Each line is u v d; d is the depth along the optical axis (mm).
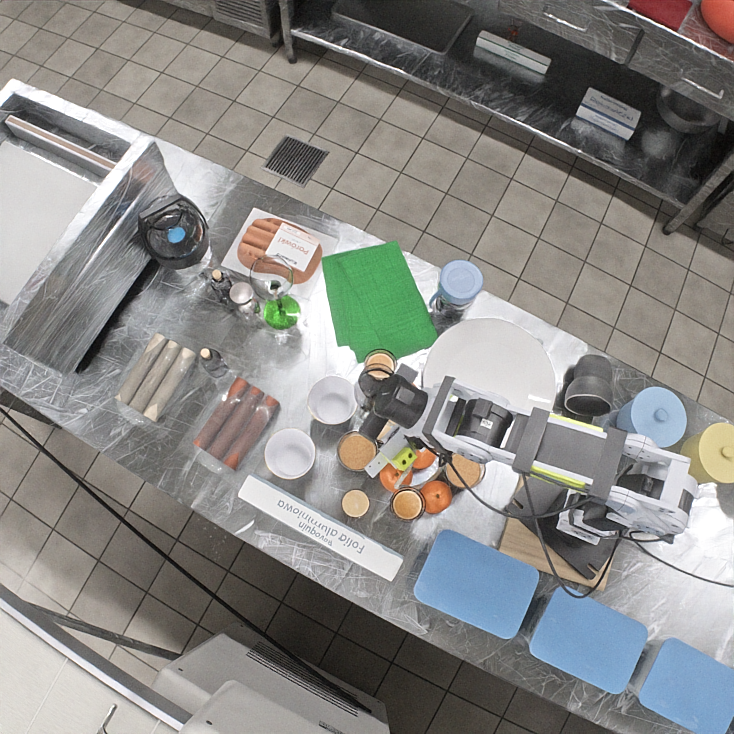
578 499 858
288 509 988
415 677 1720
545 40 2221
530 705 1697
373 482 1055
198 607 1766
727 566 1017
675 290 2121
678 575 1012
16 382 1093
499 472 1064
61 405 1082
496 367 1113
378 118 2314
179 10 2497
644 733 929
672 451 1081
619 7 1437
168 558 1520
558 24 1611
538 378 1103
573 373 1122
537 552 1013
